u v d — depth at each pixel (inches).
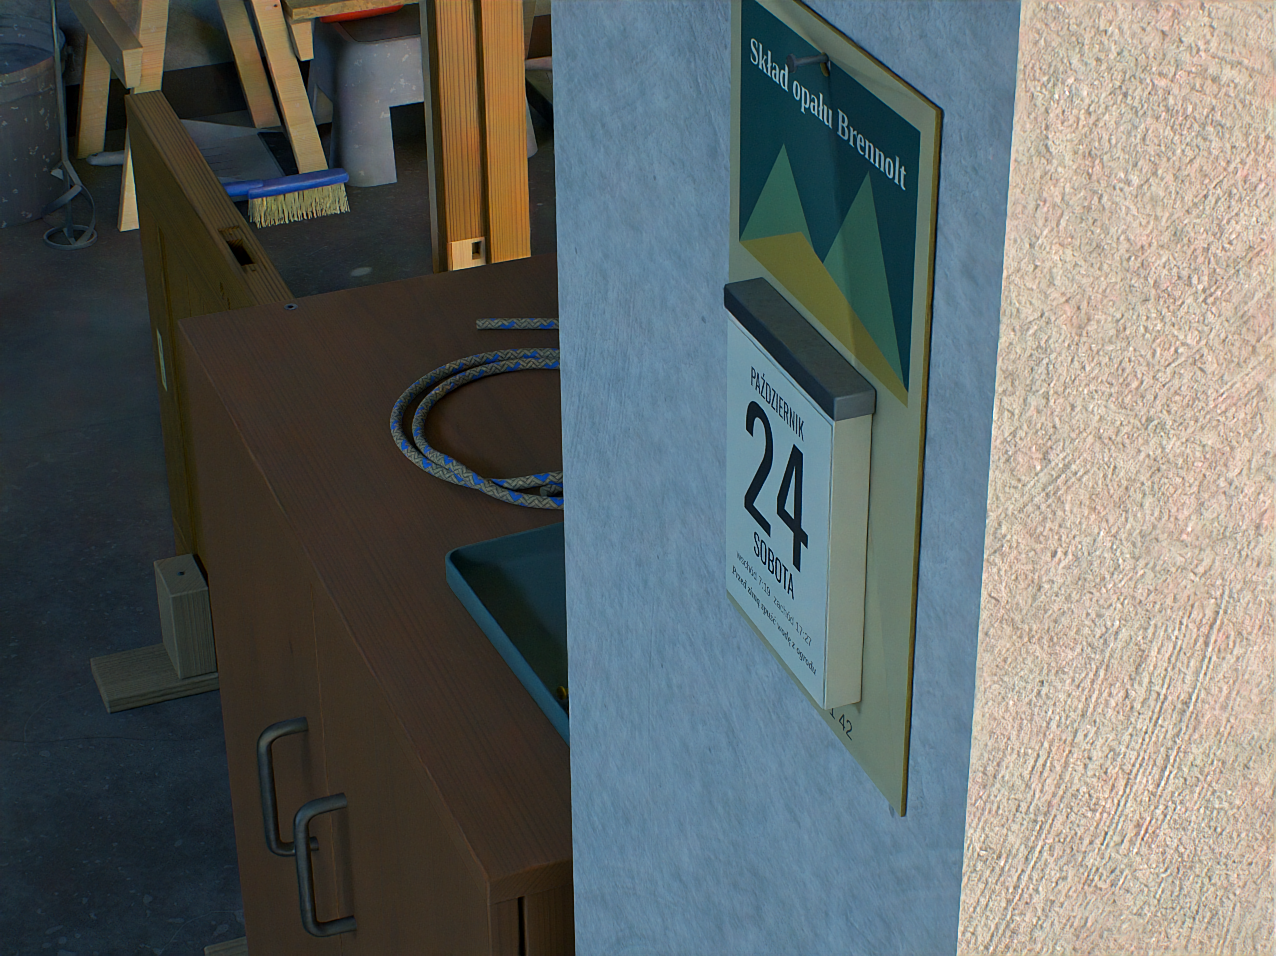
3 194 159.71
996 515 31.83
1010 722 33.55
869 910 37.81
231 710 80.62
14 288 153.88
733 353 36.64
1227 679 34.67
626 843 48.37
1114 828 35.20
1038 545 32.31
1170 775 35.12
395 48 163.41
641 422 42.97
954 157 30.71
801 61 33.11
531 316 75.71
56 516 131.86
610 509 45.39
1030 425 31.37
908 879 36.24
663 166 39.72
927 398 32.67
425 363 73.30
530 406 71.14
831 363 34.39
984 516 31.83
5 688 119.07
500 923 55.03
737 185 36.84
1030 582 32.55
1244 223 31.14
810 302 35.25
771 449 36.02
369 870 65.50
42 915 105.51
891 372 33.27
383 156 165.50
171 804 111.65
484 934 55.40
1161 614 33.65
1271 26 29.93
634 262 41.77
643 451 43.16
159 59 156.21
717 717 42.32
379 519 66.18
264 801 70.03
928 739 34.68
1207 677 34.51
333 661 64.60
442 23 104.60
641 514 43.89
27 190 160.39
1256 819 36.18
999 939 35.38
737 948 43.64
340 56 164.07
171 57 172.95
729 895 43.49
